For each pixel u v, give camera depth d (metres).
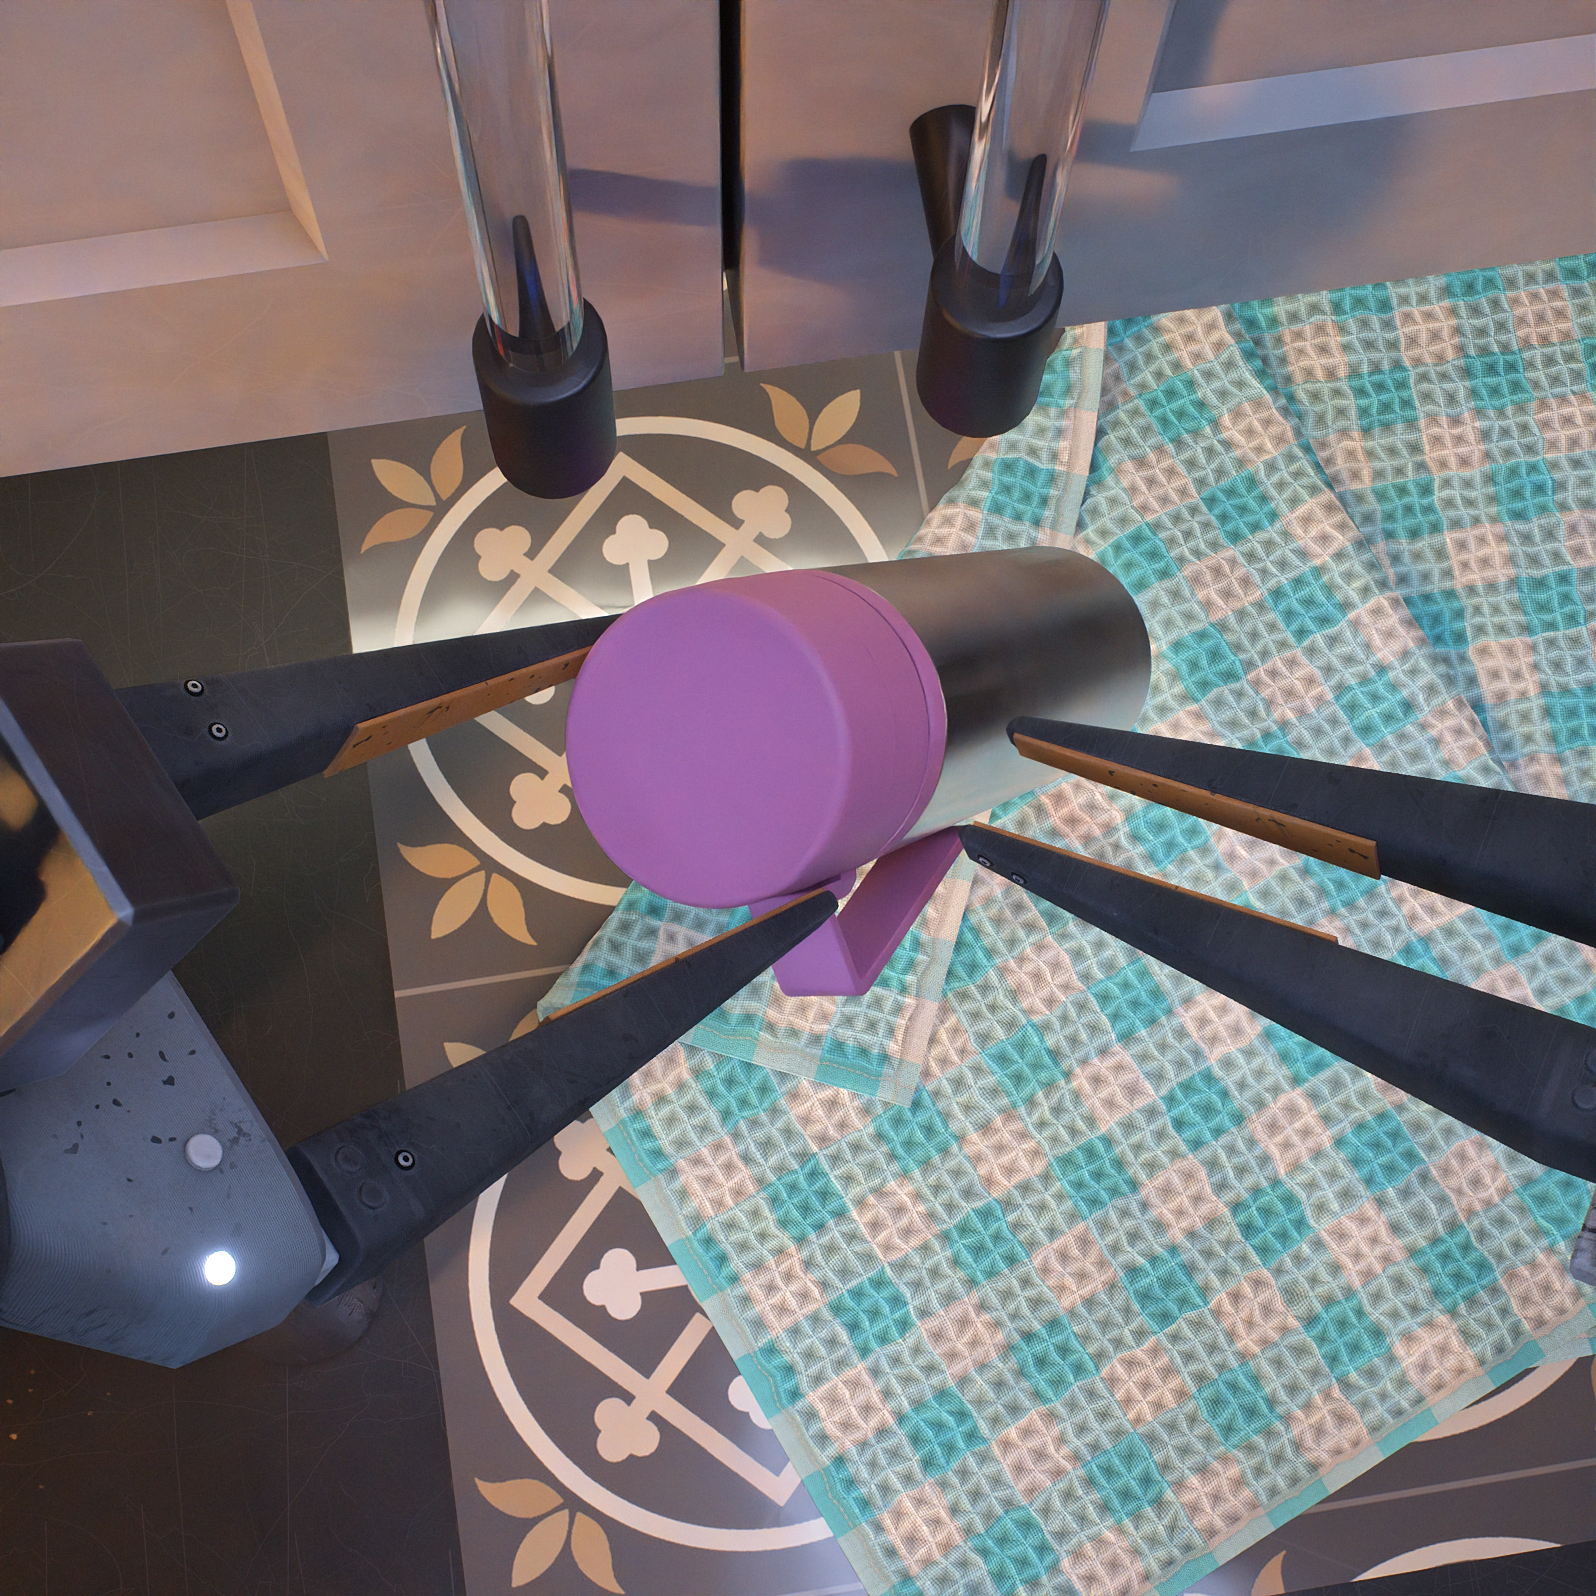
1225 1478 0.919
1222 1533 0.914
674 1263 0.939
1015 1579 0.909
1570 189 0.468
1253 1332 0.933
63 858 0.333
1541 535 1.017
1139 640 0.661
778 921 0.515
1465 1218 0.938
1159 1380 0.928
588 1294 0.935
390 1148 0.439
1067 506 1.007
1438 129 0.440
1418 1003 0.493
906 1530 0.913
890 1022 0.958
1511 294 1.045
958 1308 0.933
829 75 0.395
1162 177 0.440
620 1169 0.948
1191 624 0.994
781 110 0.402
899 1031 0.957
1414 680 0.989
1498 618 1.007
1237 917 0.511
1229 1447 0.922
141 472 1.019
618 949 0.952
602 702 0.518
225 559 1.010
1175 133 0.430
